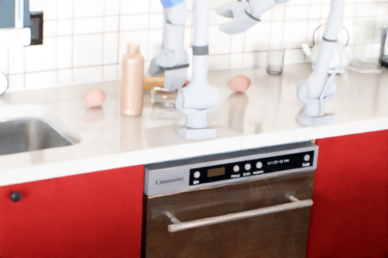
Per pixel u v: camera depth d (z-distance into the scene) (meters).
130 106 2.803
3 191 2.411
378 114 3.040
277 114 2.948
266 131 2.790
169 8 2.755
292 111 2.989
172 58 2.819
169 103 2.963
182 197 2.720
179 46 2.819
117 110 2.862
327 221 3.098
